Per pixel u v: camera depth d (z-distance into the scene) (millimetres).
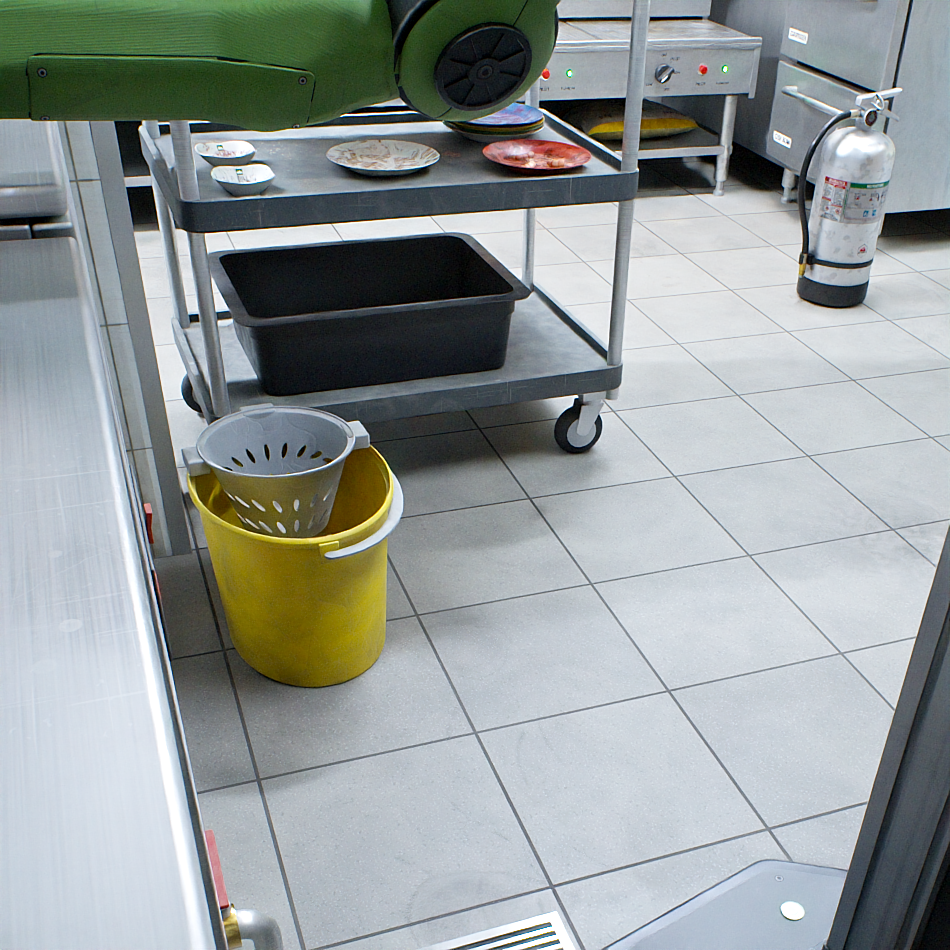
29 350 435
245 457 1729
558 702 1671
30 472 362
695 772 1567
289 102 573
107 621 303
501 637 1790
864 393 2580
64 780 255
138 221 3281
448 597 1869
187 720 1602
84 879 233
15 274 496
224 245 3156
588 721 1641
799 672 1755
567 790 1527
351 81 578
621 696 1689
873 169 2783
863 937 954
